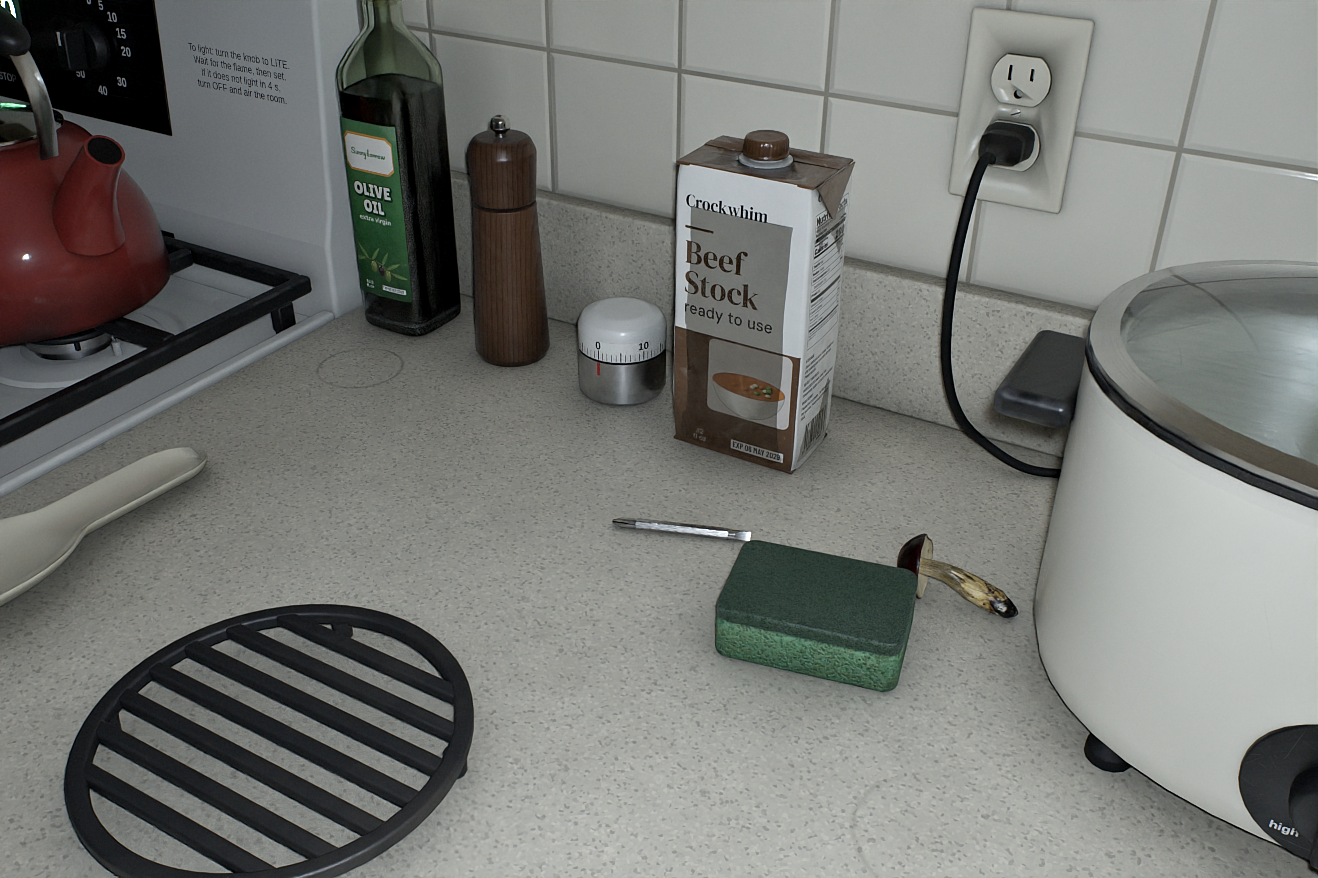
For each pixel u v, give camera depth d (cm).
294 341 94.9
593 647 64.6
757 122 82.9
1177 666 51.7
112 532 73.2
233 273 100.9
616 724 59.8
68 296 87.1
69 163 87.5
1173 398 49.8
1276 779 50.3
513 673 62.9
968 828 54.5
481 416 85.2
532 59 90.0
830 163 72.5
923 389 83.8
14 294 85.3
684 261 75.8
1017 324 78.2
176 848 53.3
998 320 78.8
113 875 52.1
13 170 84.9
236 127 97.2
